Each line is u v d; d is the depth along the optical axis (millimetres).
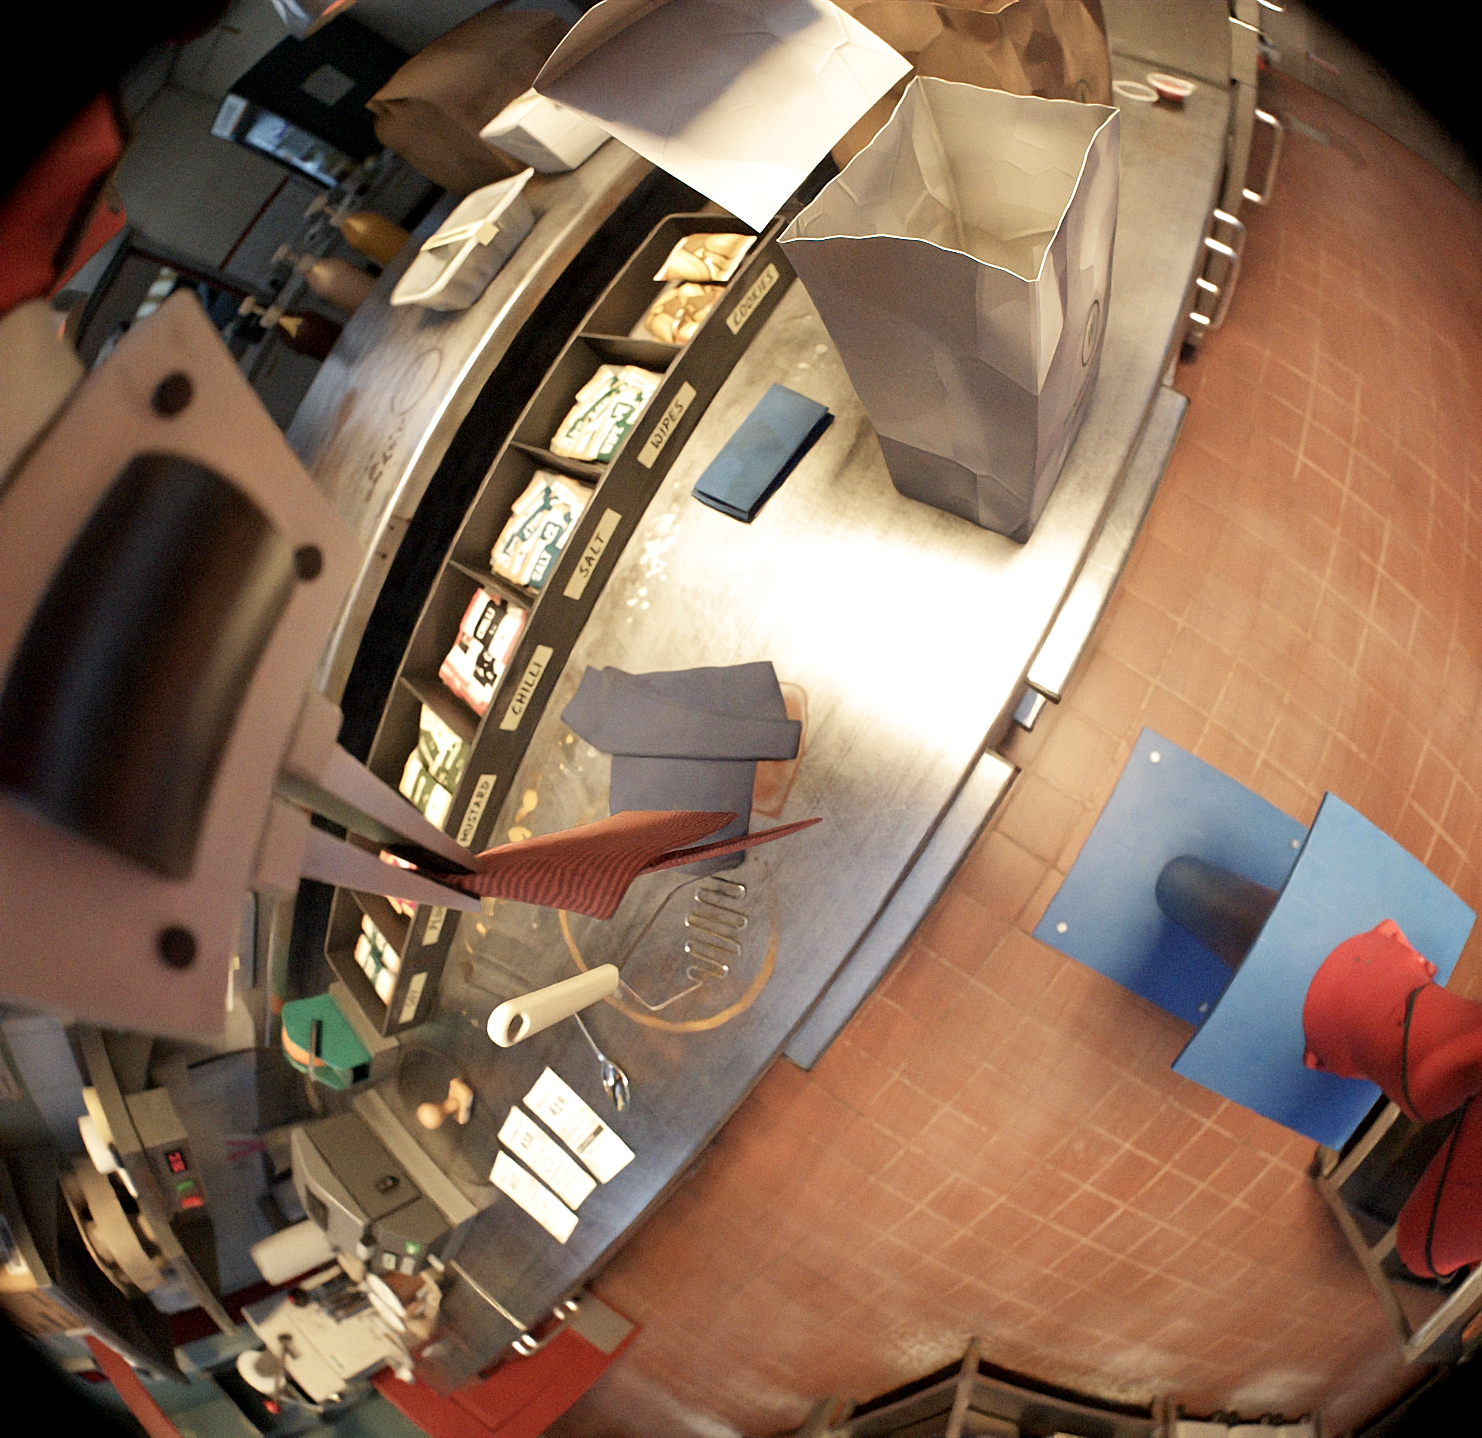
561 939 536
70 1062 348
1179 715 1060
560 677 544
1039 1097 1131
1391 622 807
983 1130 1177
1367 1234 585
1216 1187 900
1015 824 1200
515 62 302
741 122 143
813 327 455
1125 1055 1060
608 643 523
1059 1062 1122
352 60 669
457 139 373
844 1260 1280
